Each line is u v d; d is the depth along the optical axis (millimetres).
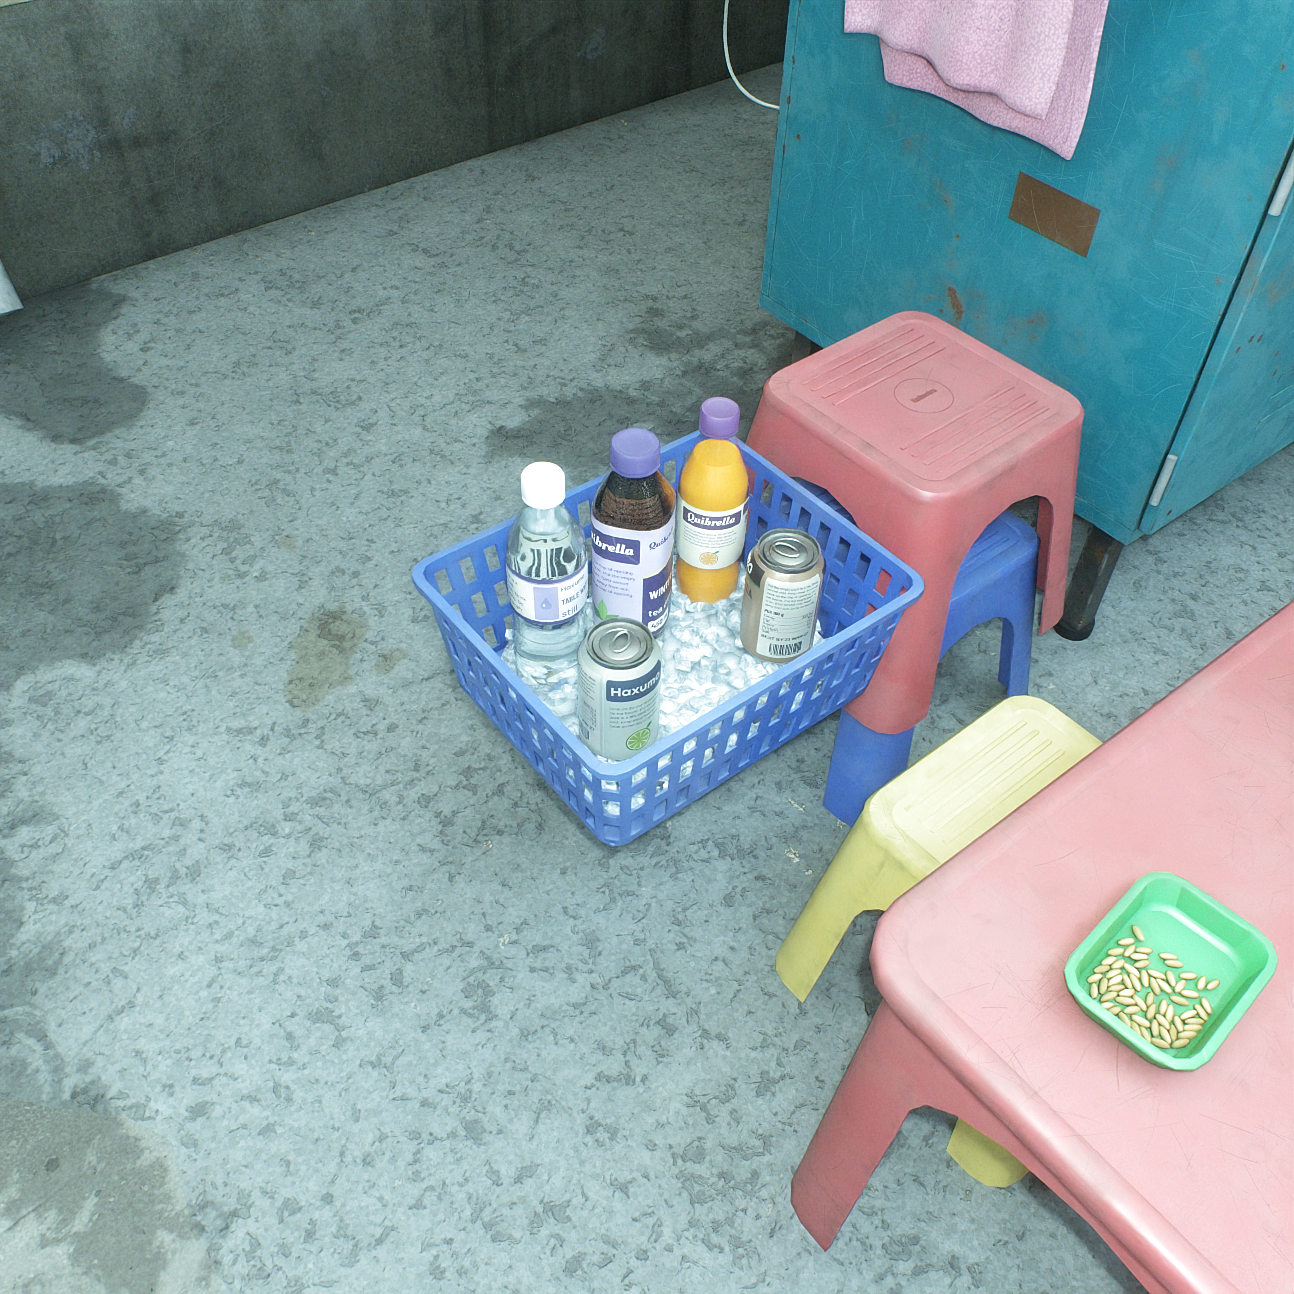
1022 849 816
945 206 1342
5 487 1685
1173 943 765
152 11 1869
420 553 1615
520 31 2278
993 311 1354
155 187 2028
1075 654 1519
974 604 1232
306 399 1838
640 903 1265
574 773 956
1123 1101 701
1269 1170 676
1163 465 1263
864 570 1232
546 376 1892
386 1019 1172
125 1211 1048
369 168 2250
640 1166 1085
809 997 1198
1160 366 1220
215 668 1470
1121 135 1144
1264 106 1031
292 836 1311
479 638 975
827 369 1185
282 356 1912
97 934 1226
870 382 1175
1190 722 895
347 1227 1044
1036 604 1577
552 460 1753
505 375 1891
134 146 1969
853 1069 891
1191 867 810
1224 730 890
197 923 1237
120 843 1300
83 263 2027
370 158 2239
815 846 1318
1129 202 1167
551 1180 1075
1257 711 903
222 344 1930
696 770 988
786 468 1175
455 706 1438
